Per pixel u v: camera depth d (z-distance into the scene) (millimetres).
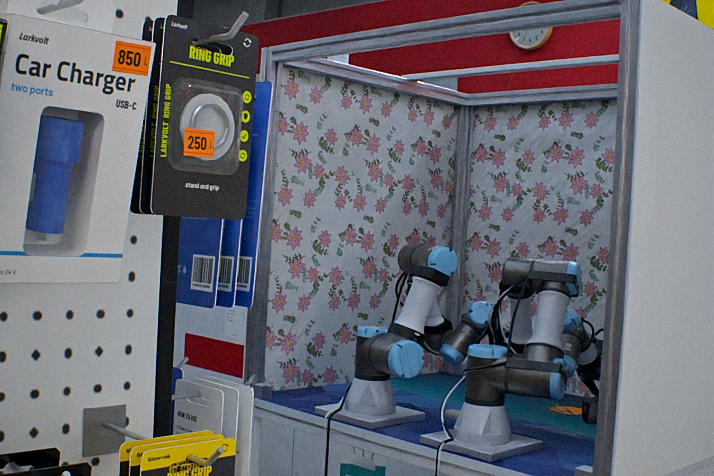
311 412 2206
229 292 673
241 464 696
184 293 682
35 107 400
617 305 1606
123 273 573
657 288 1677
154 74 484
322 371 2588
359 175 2656
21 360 521
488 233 2917
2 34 363
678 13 1694
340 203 2606
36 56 395
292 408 2239
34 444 529
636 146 1588
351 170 2631
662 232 1680
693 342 1815
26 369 524
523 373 1868
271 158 2365
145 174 485
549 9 1728
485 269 2921
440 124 2913
